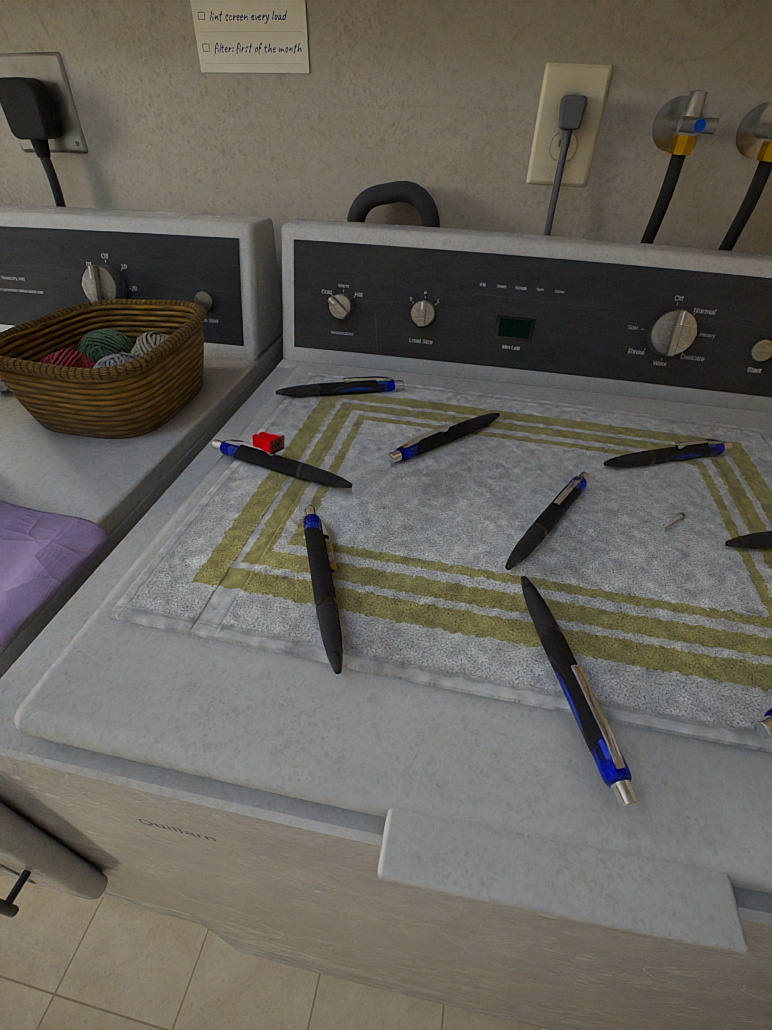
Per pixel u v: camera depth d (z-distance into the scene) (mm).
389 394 543
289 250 623
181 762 242
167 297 659
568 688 259
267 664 282
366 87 597
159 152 685
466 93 584
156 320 602
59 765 260
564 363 623
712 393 609
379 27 558
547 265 580
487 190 645
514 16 531
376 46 570
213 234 616
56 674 272
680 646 294
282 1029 792
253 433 479
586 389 633
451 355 643
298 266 628
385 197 641
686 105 517
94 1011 797
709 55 522
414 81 585
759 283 550
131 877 655
